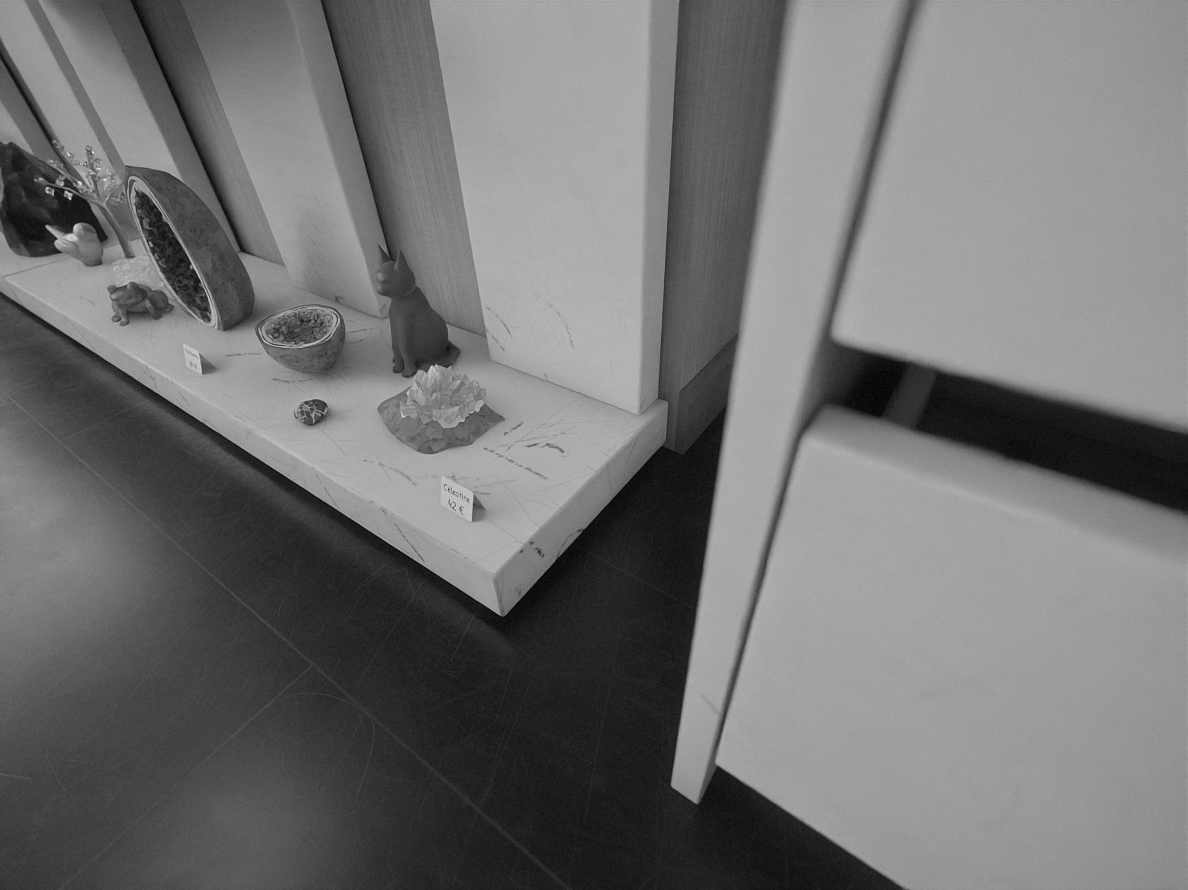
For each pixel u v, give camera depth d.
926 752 0.178
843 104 0.098
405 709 0.359
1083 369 0.099
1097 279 0.091
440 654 0.388
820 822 0.242
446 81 0.415
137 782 0.330
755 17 0.376
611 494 0.474
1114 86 0.079
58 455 0.570
